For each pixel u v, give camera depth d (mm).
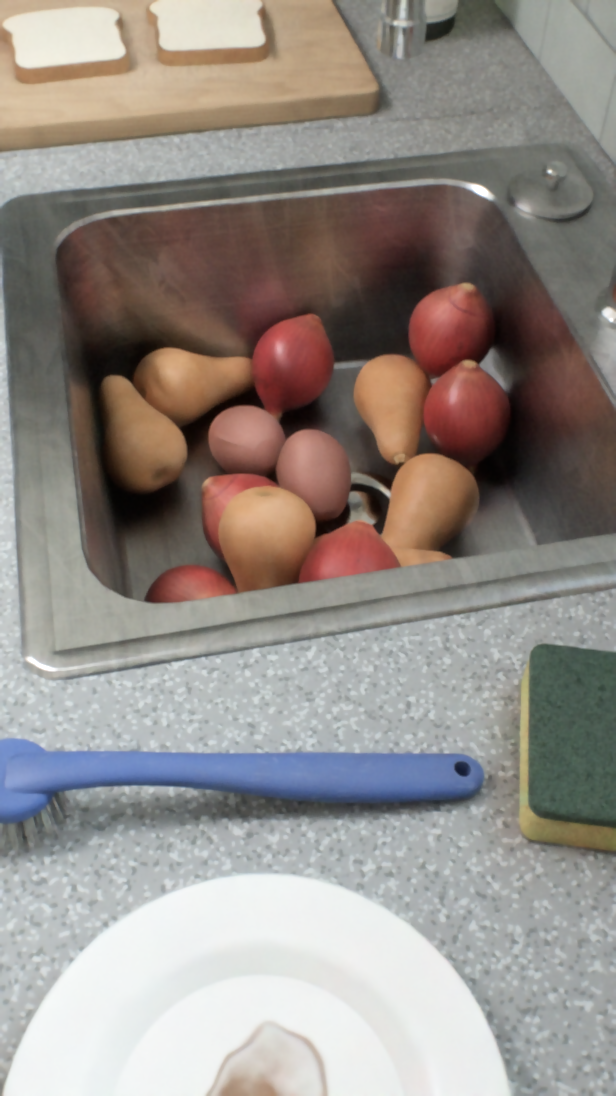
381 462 908
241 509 722
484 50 1027
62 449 667
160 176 874
